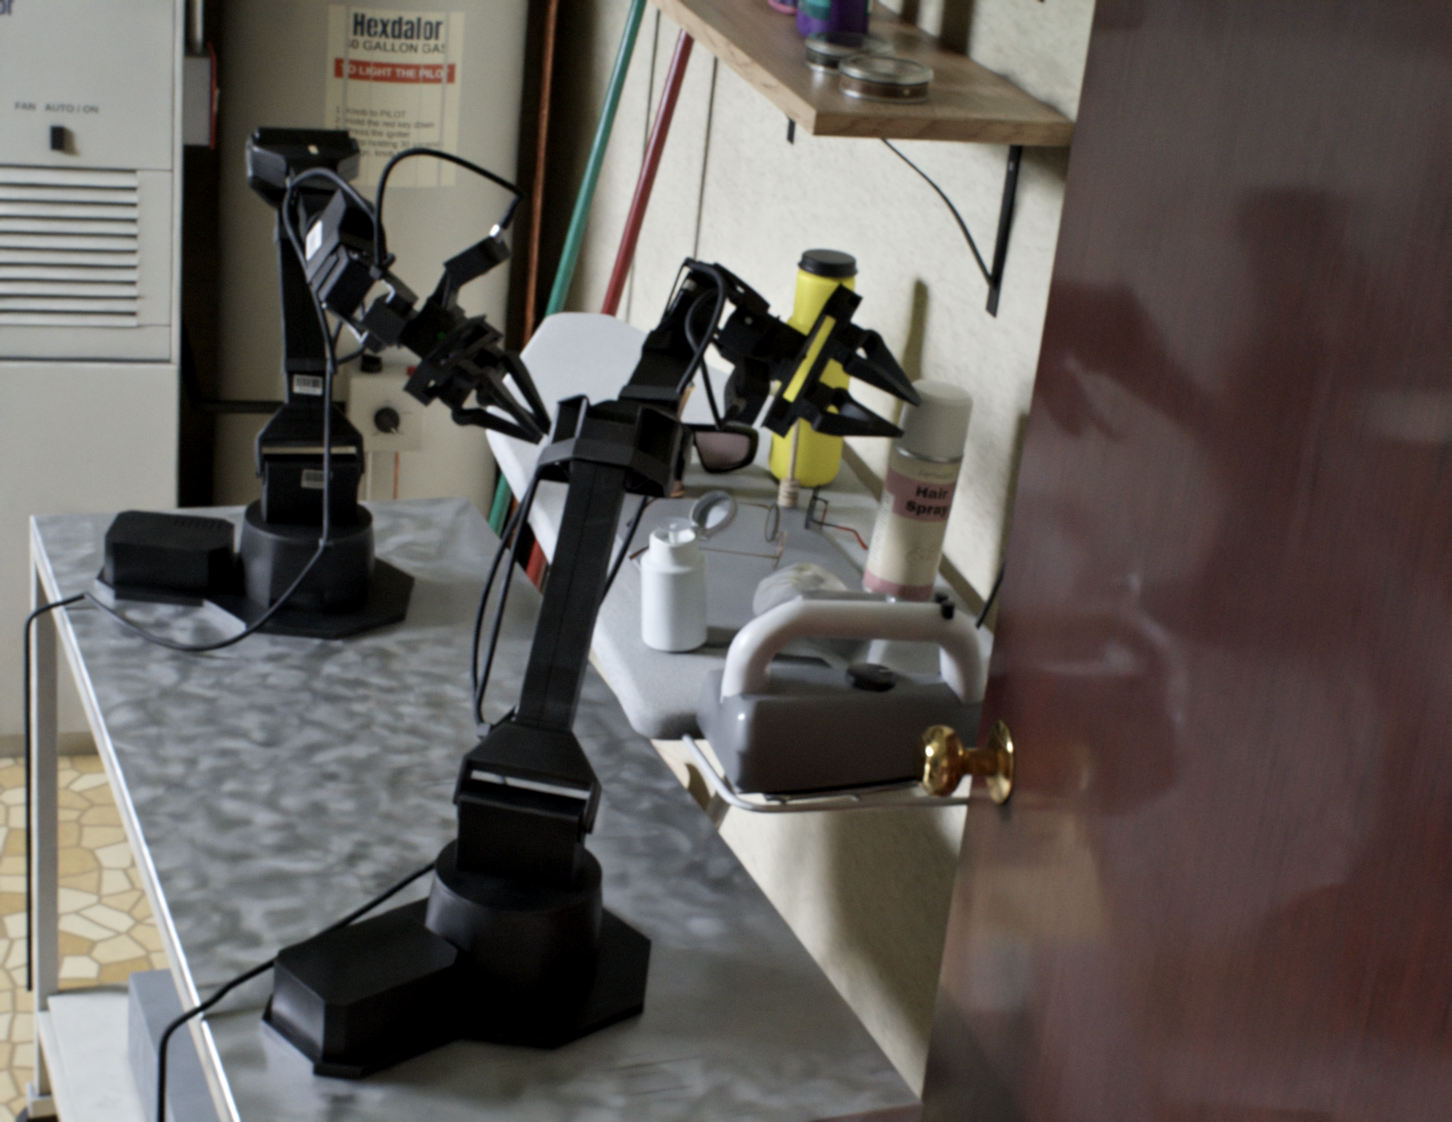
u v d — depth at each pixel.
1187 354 1.507
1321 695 1.315
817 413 2.146
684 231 3.334
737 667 1.911
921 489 2.201
